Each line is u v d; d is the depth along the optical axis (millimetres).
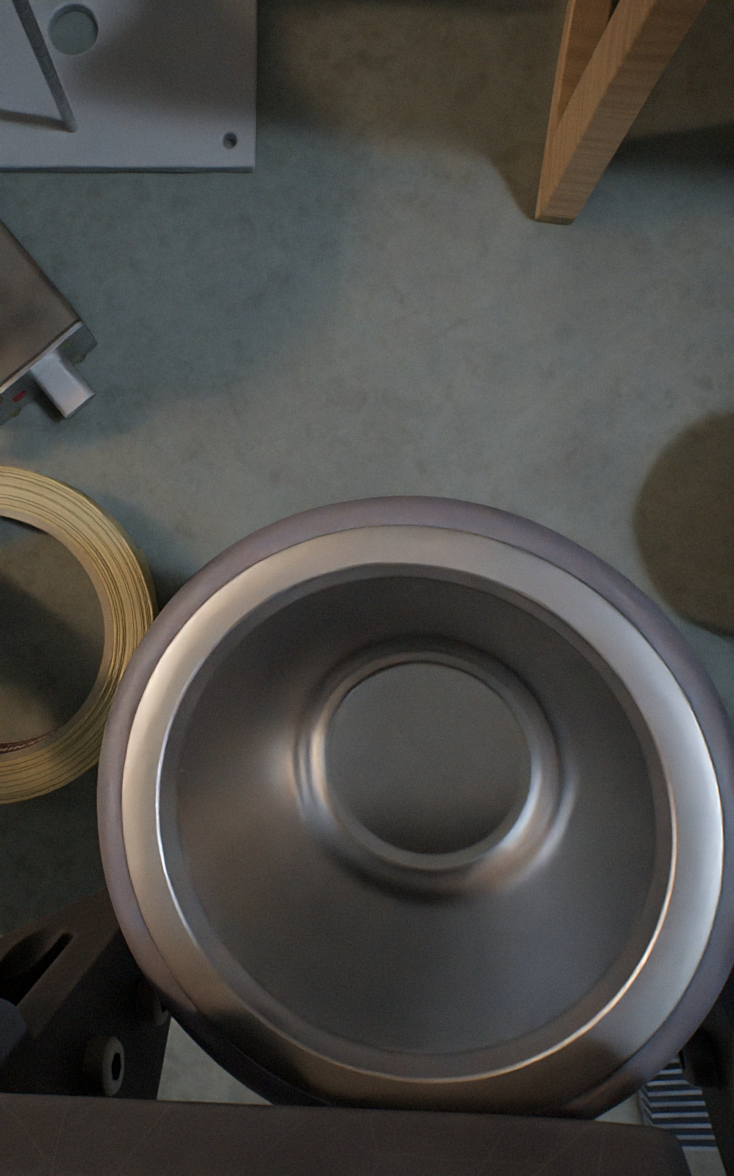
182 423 306
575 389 300
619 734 106
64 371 291
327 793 166
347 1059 101
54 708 312
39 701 312
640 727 97
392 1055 102
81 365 307
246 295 304
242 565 110
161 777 109
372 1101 98
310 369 304
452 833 160
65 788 312
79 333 282
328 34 300
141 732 110
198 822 118
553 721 148
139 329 306
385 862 161
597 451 300
